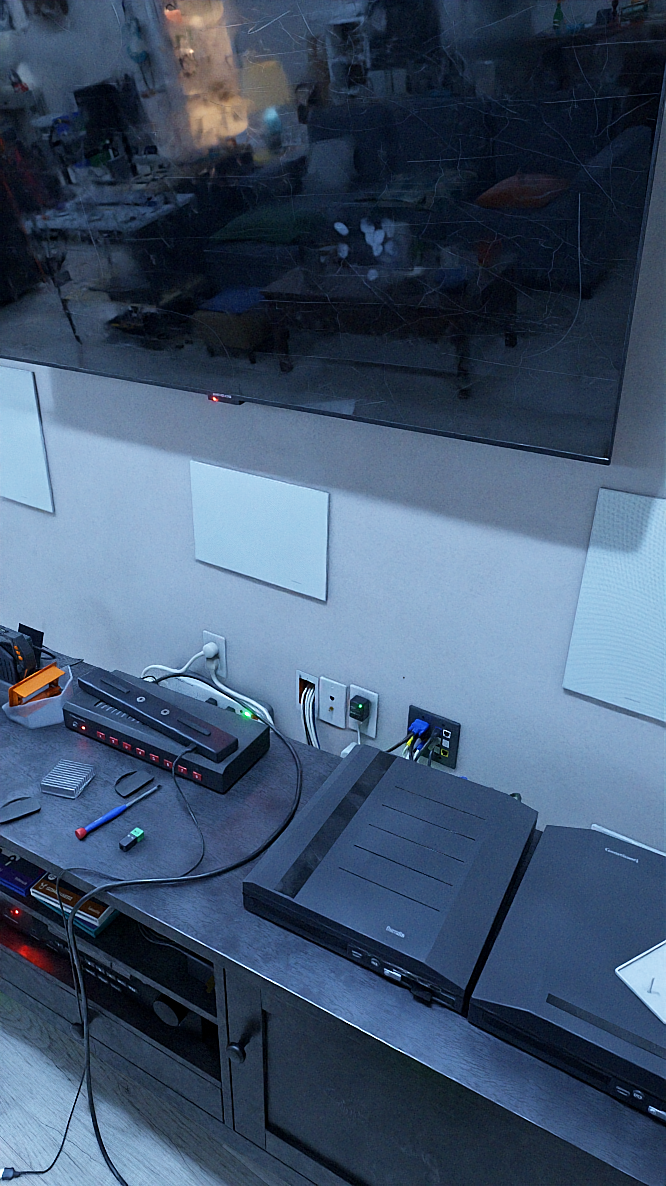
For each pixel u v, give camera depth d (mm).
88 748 1267
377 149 1017
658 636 1192
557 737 1376
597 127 862
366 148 1024
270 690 1783
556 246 951
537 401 1070
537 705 1376
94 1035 1223
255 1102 1043
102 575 2002
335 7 955
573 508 1204
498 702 1422
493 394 1102
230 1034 1005
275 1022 951
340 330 1195
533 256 973
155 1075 1167
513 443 1123
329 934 909
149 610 1939
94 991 1192
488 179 956
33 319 1620
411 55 934
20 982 1290
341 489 1452
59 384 1819
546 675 1342
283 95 1053
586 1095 775
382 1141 935
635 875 956
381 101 982
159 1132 1269
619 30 806
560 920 892
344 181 1066
